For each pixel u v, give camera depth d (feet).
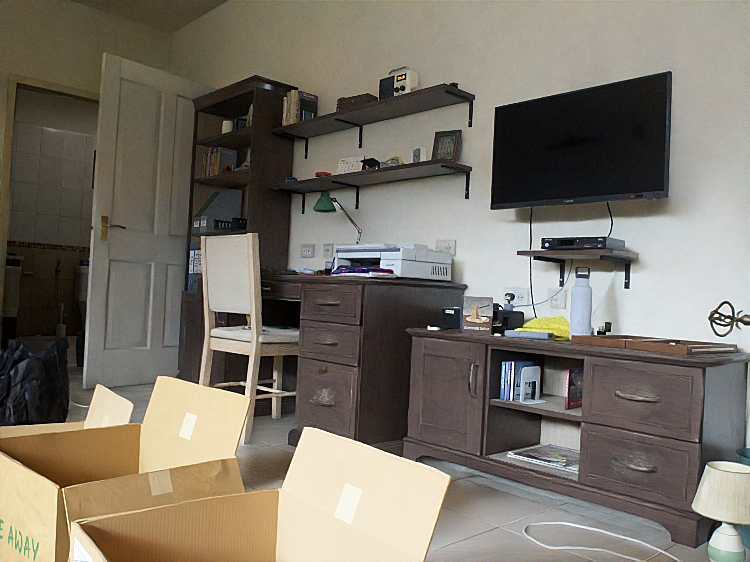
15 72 15.342
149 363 14.074
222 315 11.022
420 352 8.714
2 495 4.184
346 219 12.102
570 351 7.059
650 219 7.886
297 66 13.507
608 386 6.741
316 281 9.133
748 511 5.109
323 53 12.874
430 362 8.601
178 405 5.244
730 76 7.269
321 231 12.636
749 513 5.106
